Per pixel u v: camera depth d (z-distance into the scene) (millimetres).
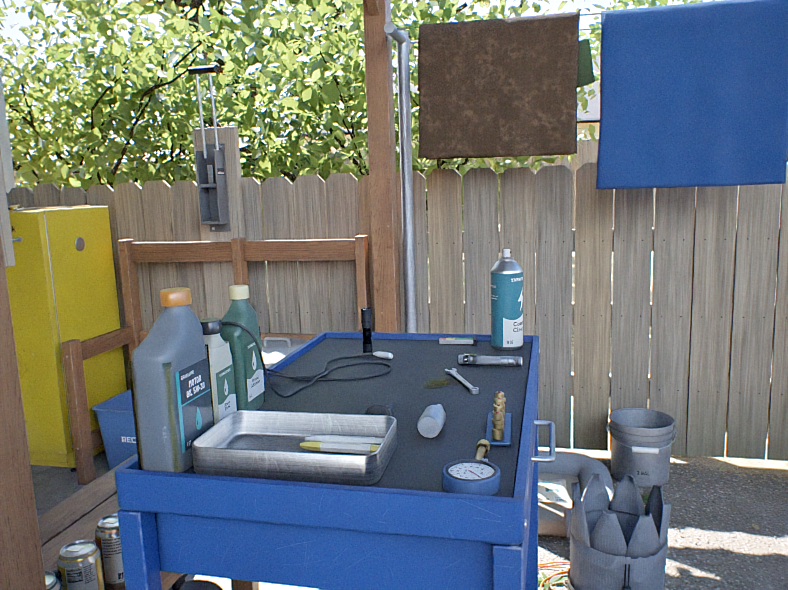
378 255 2678
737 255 2549
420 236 2825
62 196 3199
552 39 2287
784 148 2179
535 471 1495
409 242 2714
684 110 2228
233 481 791
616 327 2699
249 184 2967
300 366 1334
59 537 1401
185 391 846
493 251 2763
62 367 2736
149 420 829
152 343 833
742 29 2151
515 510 715
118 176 6108
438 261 2825
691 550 2090
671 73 2216
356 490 756
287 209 2944
